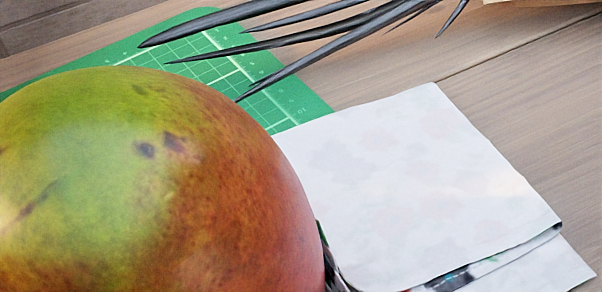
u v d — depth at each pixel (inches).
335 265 10.57
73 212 6.80
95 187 6.92
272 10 16.00
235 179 7.98
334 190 13.30
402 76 15.77
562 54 15.84
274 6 15.39
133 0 64.42
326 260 10.62
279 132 14.73
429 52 16.26
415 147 13.98
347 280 11.20
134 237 6.95
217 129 8.12
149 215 7.07
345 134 14.22
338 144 14.07
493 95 15.12
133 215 6.97
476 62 15.95
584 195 13.12
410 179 13.32
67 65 16.83
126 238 6.91
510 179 13.15
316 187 13.39
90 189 6.90
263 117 15.07
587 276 11.85
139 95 7.77
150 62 16.65
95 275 6.86
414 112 14.63
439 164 13.63
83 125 7.24
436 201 12.93
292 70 15.23
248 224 7.98
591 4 16.97
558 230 12.43
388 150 13.90
